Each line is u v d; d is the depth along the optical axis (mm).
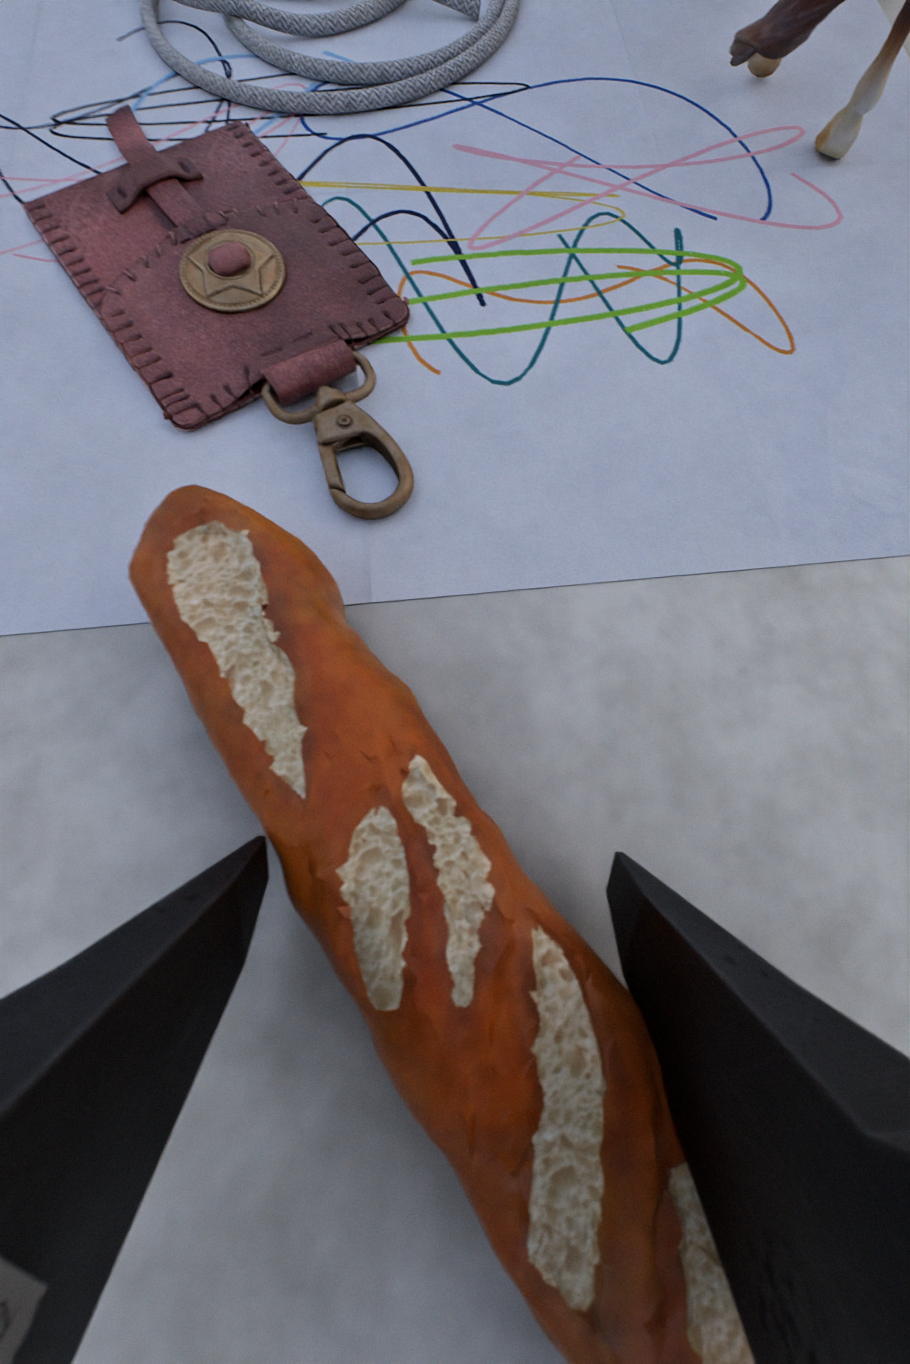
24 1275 52
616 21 205
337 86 190
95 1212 61
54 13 199
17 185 172
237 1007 107
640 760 123
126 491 141
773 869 117
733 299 165
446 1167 100
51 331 155
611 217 174
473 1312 94
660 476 145
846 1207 53
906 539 141
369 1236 97
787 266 169
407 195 175
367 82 189
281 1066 104
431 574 135
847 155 185
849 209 177
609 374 155
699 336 160
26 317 157
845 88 196
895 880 117
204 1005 81
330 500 141
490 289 164
